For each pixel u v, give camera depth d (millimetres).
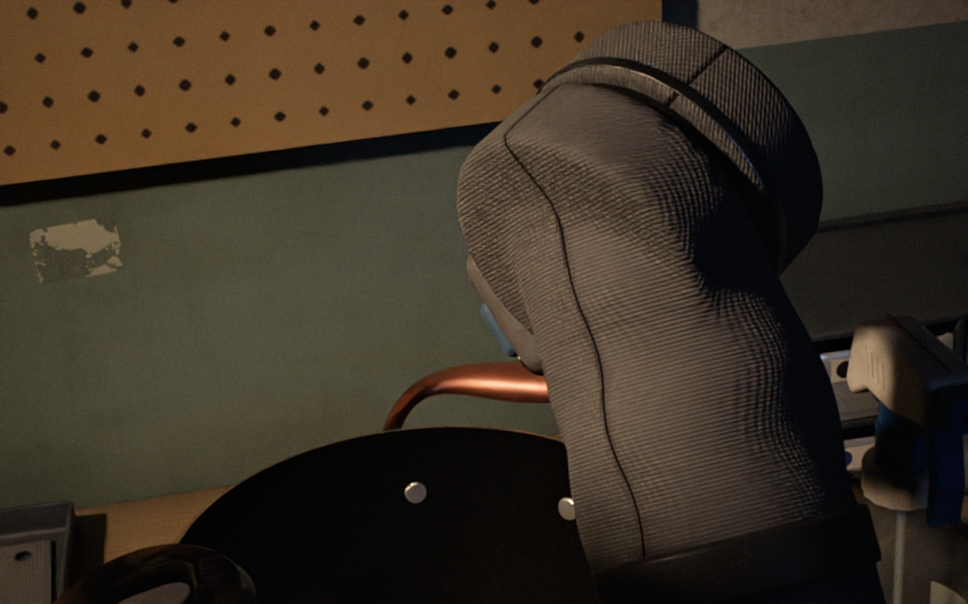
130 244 1053
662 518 454
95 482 1112
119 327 1073
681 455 451
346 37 1008
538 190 469
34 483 1104
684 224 449
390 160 1063
